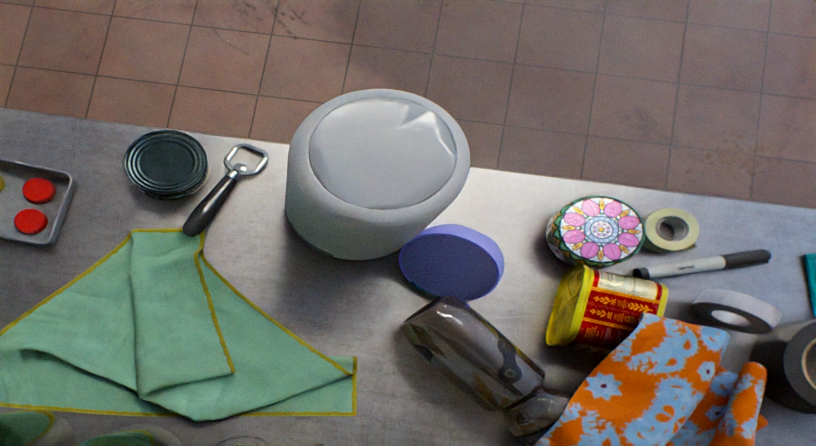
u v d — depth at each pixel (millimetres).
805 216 732
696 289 721
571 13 1734
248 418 704
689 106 1695
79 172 744
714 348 638
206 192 740
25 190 730
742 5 1735
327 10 1739
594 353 694
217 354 702
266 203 738
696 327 645
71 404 706
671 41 1721
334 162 543
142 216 736
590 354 712
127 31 1733
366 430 701
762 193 1662
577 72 1710
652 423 615
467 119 1693
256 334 714
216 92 1707
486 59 1717
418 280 704
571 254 688
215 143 748
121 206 738
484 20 1732
